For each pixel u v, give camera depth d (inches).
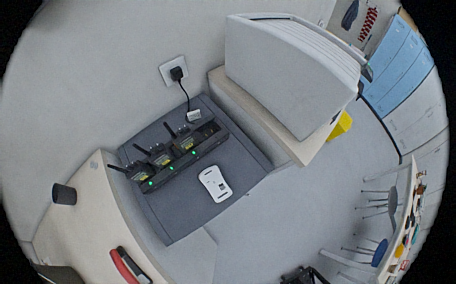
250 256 30.12
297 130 12.35
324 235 30.37
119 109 13.12
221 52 16.55
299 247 29.90
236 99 16.38
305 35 10.19
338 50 9.66
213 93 21.12
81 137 10.92
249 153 16.67
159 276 8.19
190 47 13.14
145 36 8.85
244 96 15.94
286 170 40.99
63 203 8.24
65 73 5.27
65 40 3.27
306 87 8.58
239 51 11.93
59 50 3.36
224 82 17.03
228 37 11.54
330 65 5.99
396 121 35.21
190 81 17.72
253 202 37.29
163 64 12.65
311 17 18.12
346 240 27.46
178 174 15.65
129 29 7.22
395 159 38.20
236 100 16.54
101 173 12.75
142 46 9.52
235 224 34.69
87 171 12.74
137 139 17.68
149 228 13.83
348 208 33.06
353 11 26.20
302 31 10.78
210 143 15.14
